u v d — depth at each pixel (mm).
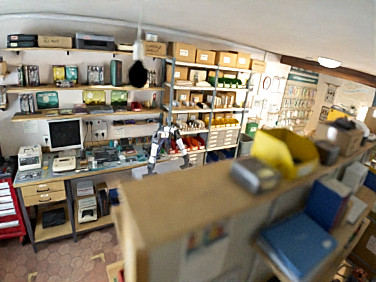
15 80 2014
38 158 2107
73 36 2199
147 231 431
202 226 477
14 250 2134
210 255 658
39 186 1979
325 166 855
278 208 823
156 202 515
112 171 2414
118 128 2883
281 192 647
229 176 676
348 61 2112
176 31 2818
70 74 2295
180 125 3048
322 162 862
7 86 1984
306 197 972
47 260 2159
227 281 782
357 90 4517
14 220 2094
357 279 1420
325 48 1652
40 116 2094
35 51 2038
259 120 4519
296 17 900
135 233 427
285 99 4780
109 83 2591
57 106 2358
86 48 2046
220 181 641
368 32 732
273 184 622
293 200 886
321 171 805
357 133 1013
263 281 987
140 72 823
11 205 2004
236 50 3526
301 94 4977
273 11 897
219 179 651
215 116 3603
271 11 905
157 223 454
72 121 2371
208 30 2262
